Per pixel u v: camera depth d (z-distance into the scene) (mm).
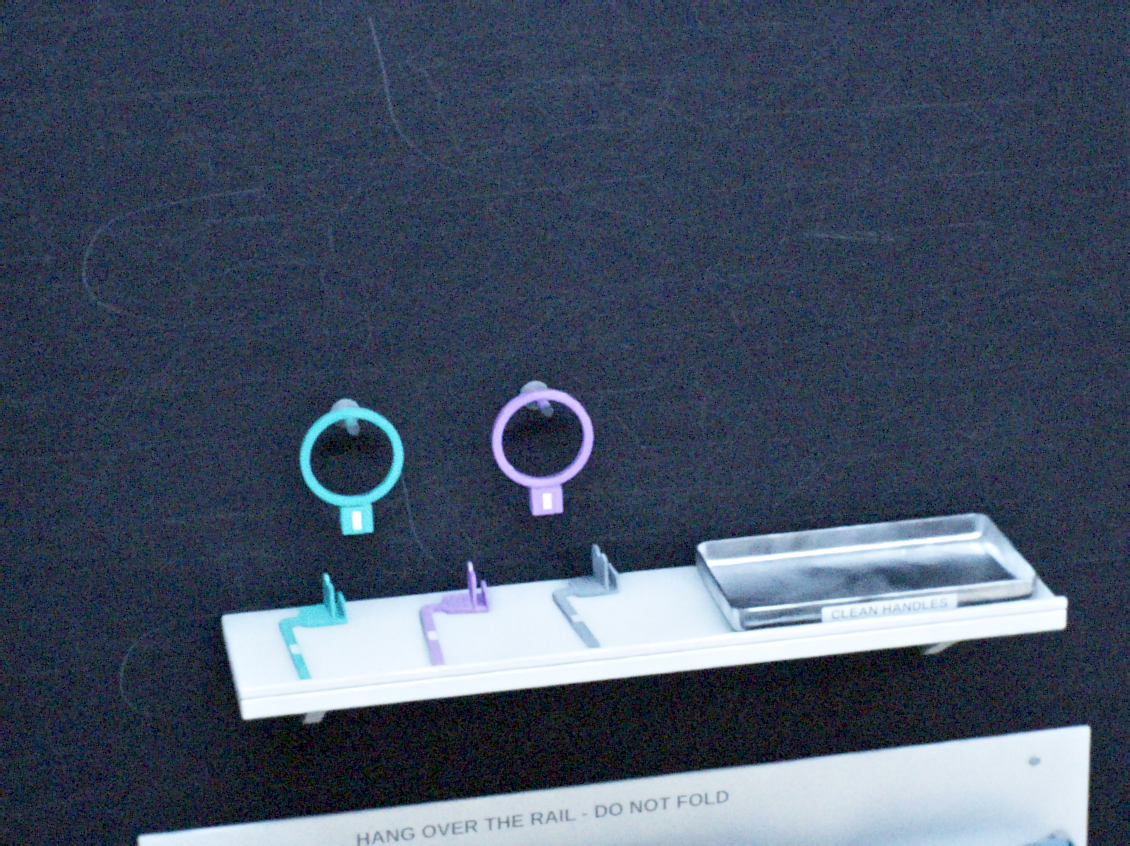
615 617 2305
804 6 2253
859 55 2273
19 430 2251
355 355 2280
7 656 2310
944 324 2360
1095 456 2424
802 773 2466
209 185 2215
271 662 2250
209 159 2208
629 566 2380
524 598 2342
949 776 2493
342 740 2385
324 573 2335
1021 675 2479
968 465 2405
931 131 2304
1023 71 2302
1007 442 2405
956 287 2352
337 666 2240
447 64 2217
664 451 2353
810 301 2333
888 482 2397
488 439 2322
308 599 2340
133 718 2346
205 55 2182
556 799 2432
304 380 2279
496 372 2305
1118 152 2339
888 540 2403
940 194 2323
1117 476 2433
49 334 2230
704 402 2345
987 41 2288
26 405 2245
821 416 2368
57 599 2301
